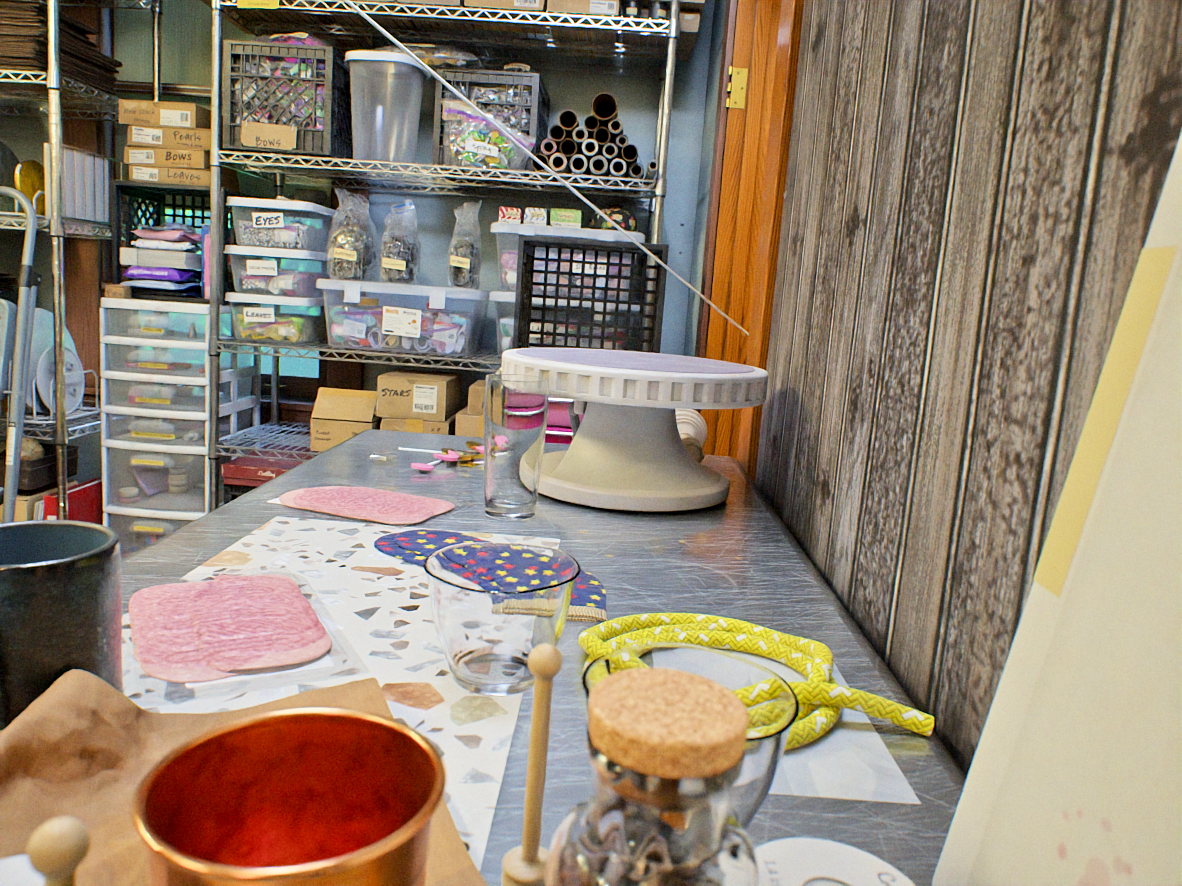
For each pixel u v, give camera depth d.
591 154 2.237
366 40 2.543
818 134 1.003
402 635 0.572
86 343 2.830
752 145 2.000
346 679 0.504
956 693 0.508
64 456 2.338
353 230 2.335
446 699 0.488
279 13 2.351
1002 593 0.457
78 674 0.393
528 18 2.255
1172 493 0.265
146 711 0.429
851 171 0.834
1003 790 0.316
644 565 0.764
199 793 0.246
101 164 2.467
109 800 0.370
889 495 0.655
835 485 0.805
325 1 2.201
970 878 0.323
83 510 2.506
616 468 0.972
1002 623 0.455
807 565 0.802
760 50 1.968
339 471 1.044
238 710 0.448
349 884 0.203
